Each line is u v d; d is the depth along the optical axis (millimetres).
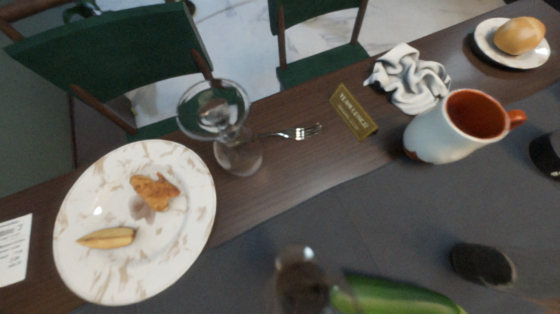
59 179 360
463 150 271
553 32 474
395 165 359
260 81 1373
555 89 414
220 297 292
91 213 323
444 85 395
